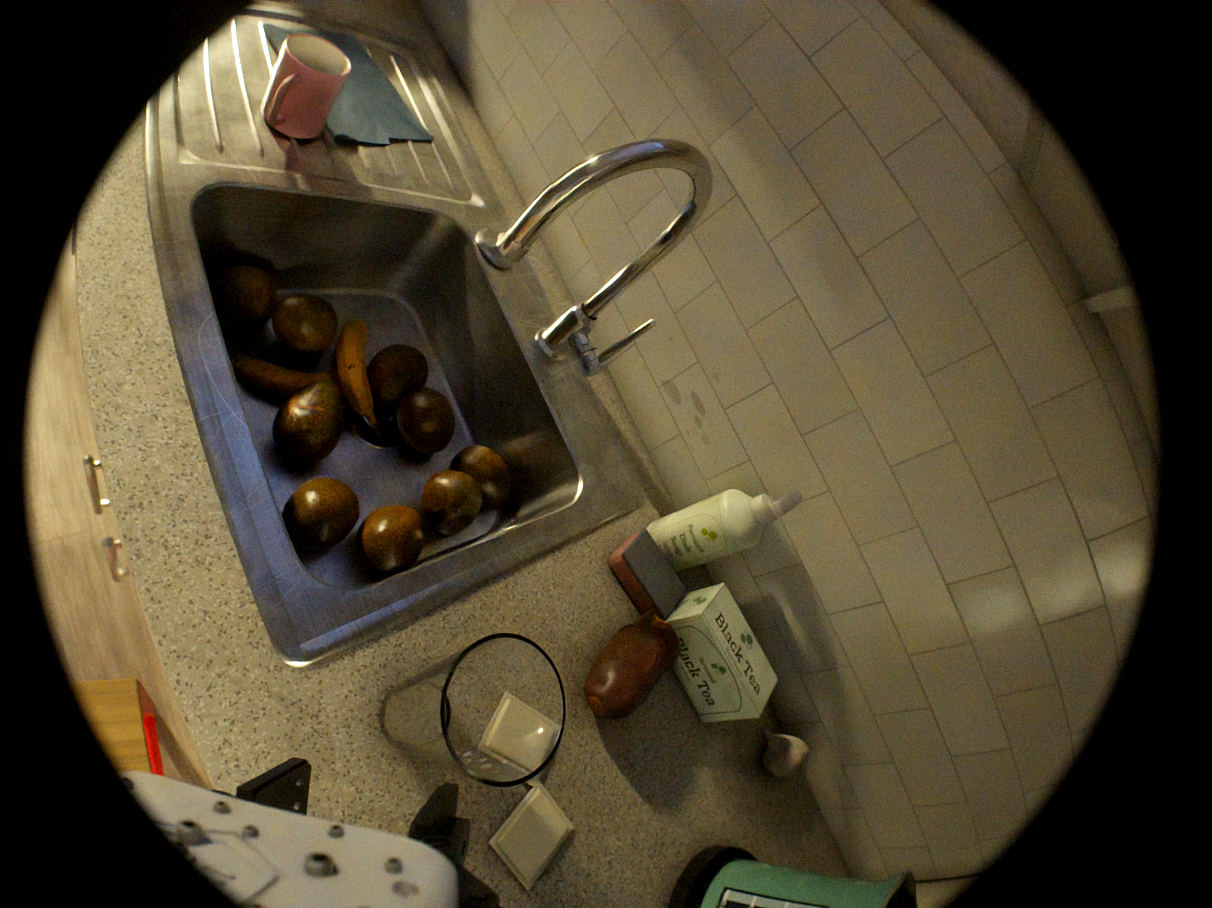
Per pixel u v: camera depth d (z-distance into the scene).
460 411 0.739
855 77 0.475
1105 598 0.423
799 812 0.647
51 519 0.834
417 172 0.658
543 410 0.646
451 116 0.760
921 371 0.505
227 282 0.498
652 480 0.726
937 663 0.547
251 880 0.077
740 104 0.558
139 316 0.352
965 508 0.502
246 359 0.539
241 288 0.503
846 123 0.494
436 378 0.738
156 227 0.380
